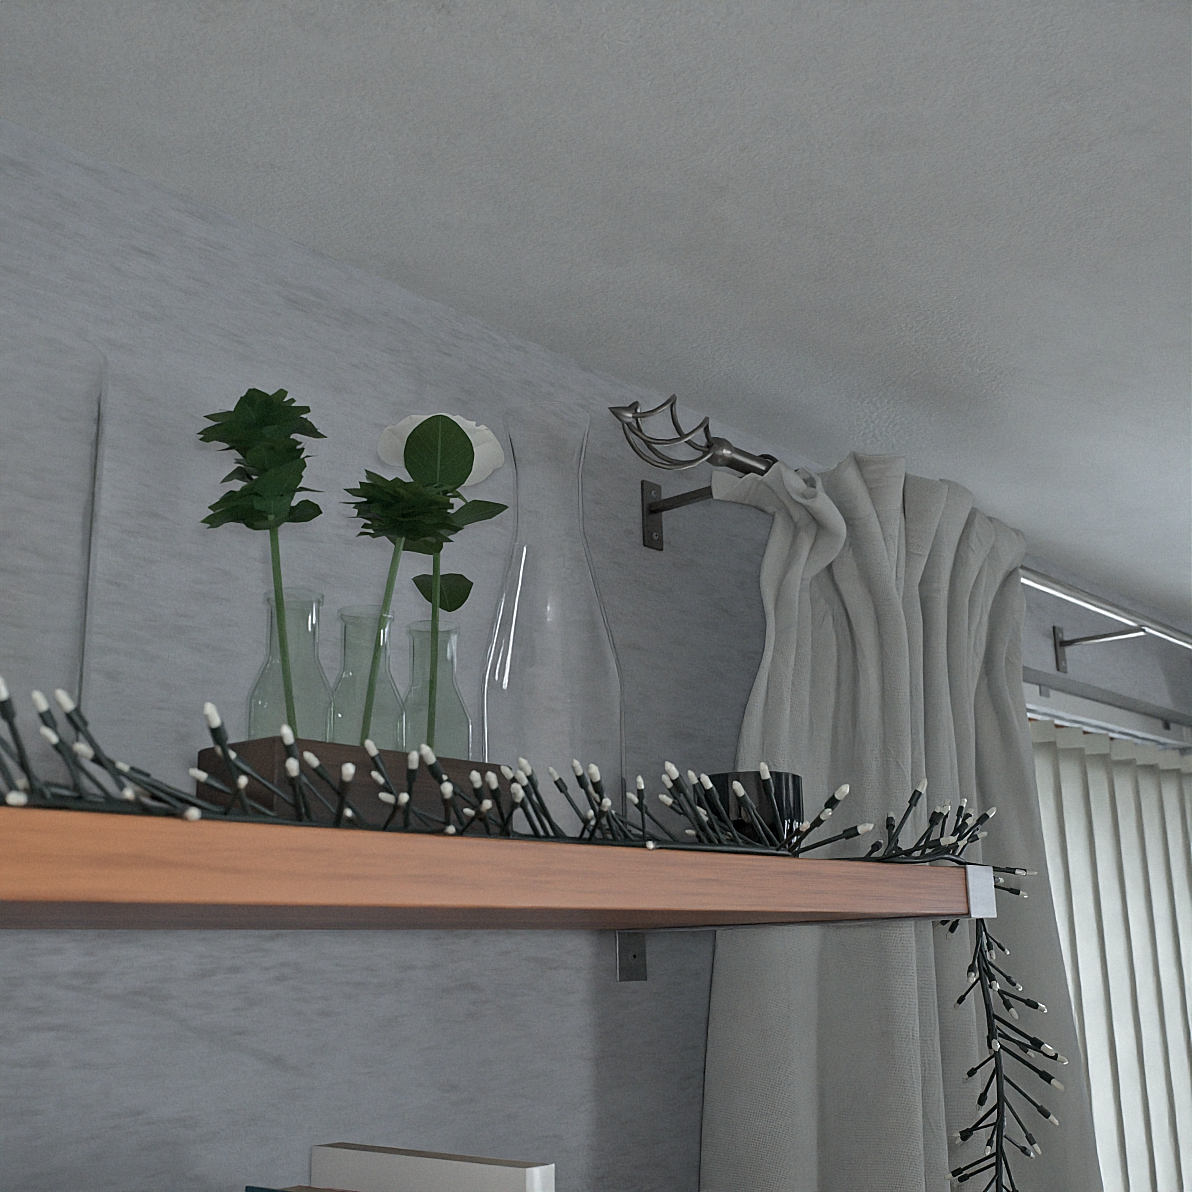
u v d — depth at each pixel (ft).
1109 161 2.757
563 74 2.447
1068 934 5.348
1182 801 6.438
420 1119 2.816
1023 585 5.397
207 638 2.651
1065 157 2.740
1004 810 4.015
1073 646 5.647
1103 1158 5.357
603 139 2.645
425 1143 2.814
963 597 3.875
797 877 2.345
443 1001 2.915
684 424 3.925
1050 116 2.603
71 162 2.616
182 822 1.515
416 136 2.620
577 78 2.459
